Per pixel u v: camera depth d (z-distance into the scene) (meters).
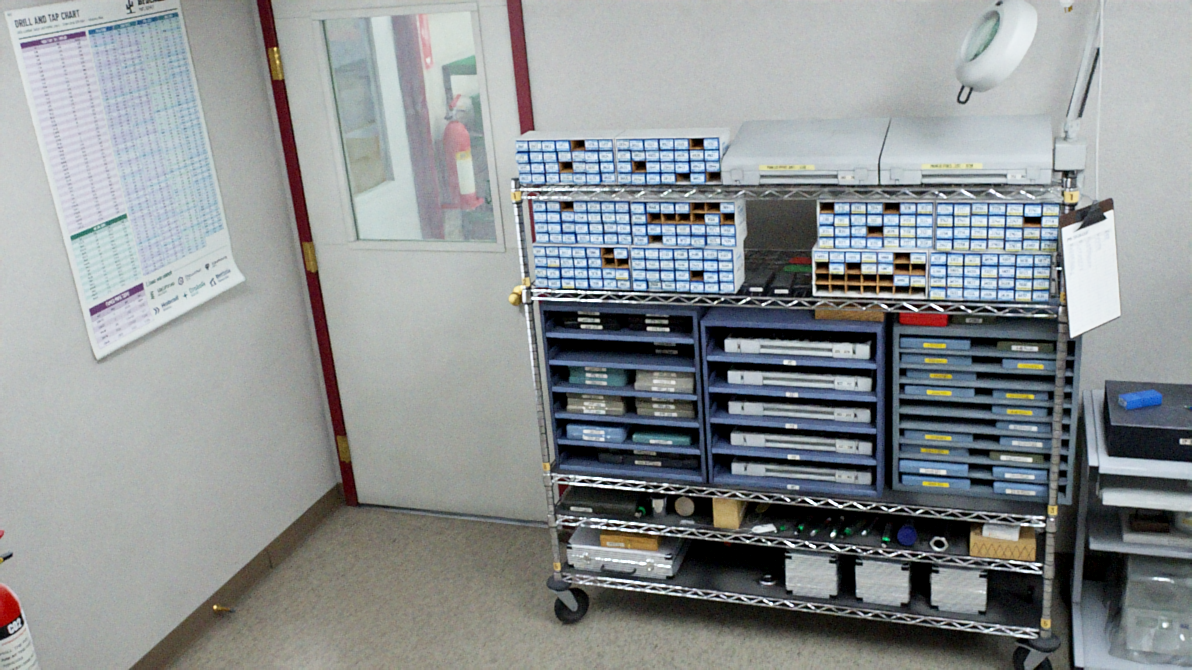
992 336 3.192
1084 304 2.962
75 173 3.454
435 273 4.354
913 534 3.420
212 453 4.104
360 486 4.845
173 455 3.913
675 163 3.269
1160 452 3.123
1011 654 3.608
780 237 3.861
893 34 3.517
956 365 3.272
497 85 4.002
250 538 4.331
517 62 3.935
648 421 3.584
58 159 3.391
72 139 3.439
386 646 3.926
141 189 3.716
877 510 3.407
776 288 3.298
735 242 3.284
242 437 4.260
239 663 3.906
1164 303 3.535
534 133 3.481
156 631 3.870
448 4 3.949
